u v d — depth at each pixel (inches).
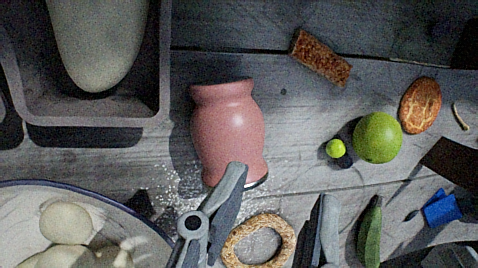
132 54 9.33
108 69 8.99
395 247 20.42
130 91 11.30
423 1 13.46
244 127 10.01
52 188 10.50
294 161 14.87
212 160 10.47
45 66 9.10
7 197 9.92
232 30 11.65
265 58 12.46
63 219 10.55
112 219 12.73
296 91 13.43
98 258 11.96
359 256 18.12
